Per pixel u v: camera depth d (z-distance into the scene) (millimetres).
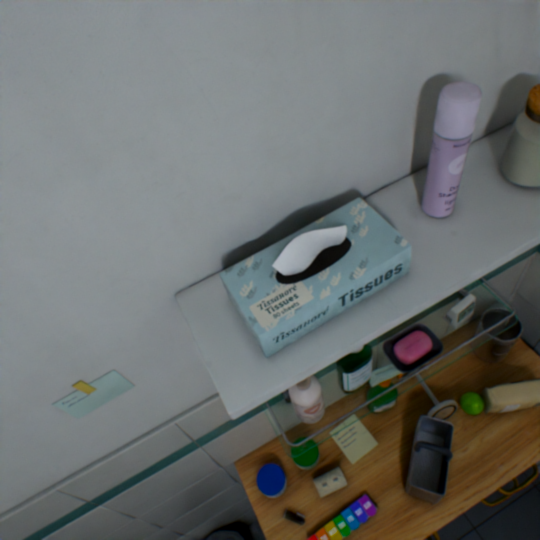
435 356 953
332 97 519
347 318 550
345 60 492
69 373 635
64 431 729
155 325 652
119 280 558
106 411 748
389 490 1087
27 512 838
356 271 522
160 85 414
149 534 1272
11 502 805
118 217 492
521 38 602
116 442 836
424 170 688
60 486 828
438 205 604
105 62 378
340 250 545
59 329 566
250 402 505
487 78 625
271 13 417
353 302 551
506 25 572
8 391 601
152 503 1115
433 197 597
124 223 502
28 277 490
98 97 395
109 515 1037
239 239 611
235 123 481
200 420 919
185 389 822
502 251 572
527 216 600
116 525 1102
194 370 791
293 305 507
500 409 1106
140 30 374
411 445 1141
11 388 599
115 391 717
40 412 665
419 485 1079
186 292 619
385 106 569
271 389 510
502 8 549
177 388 806
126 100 408
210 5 387
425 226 619
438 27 522
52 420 693
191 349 741
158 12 371
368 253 535
